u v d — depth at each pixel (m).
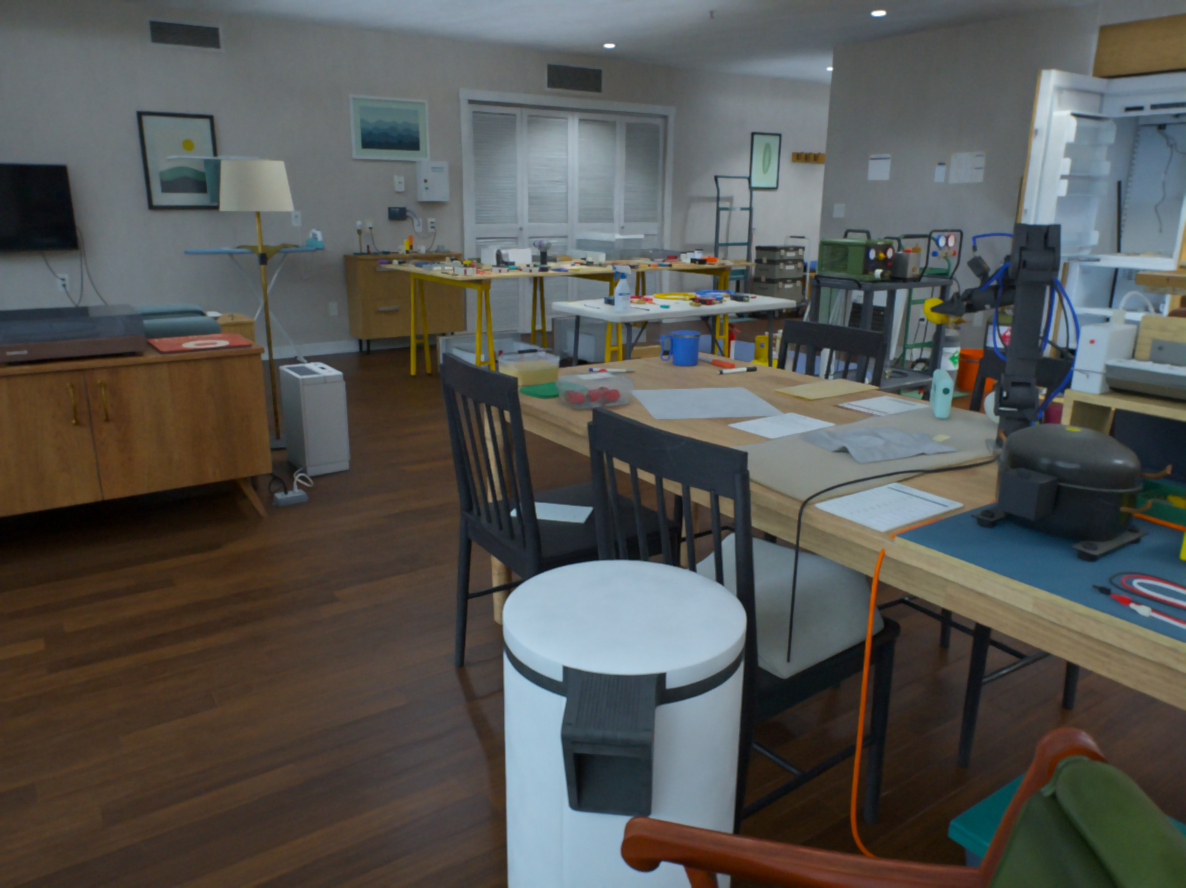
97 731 2.094
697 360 2.718
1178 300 5.474
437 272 5.393
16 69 5.578
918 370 5.834
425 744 2.056
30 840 1.740
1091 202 5.707
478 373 1.964
